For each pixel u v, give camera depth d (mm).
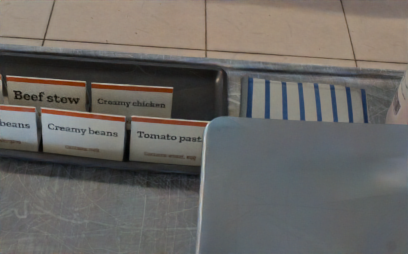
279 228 344
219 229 351
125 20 1948
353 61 1699
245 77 562
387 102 519
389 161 366
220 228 351
